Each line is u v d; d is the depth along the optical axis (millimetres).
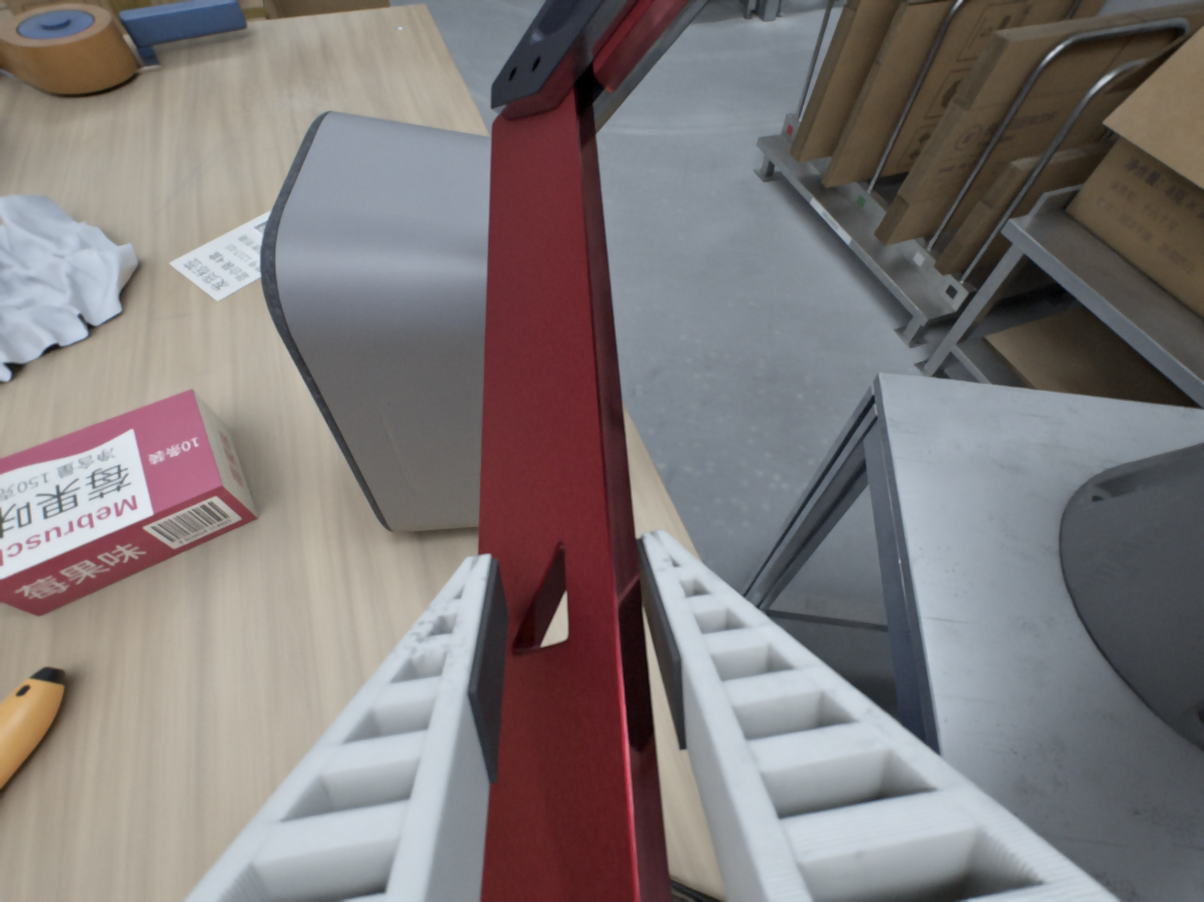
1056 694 376
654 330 1501
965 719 365
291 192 213
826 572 1156
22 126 626
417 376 242
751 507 1229
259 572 368
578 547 91
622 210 1773
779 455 1304
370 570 372
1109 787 348
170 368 455
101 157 602
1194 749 361
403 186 227
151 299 494
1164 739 364
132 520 335
